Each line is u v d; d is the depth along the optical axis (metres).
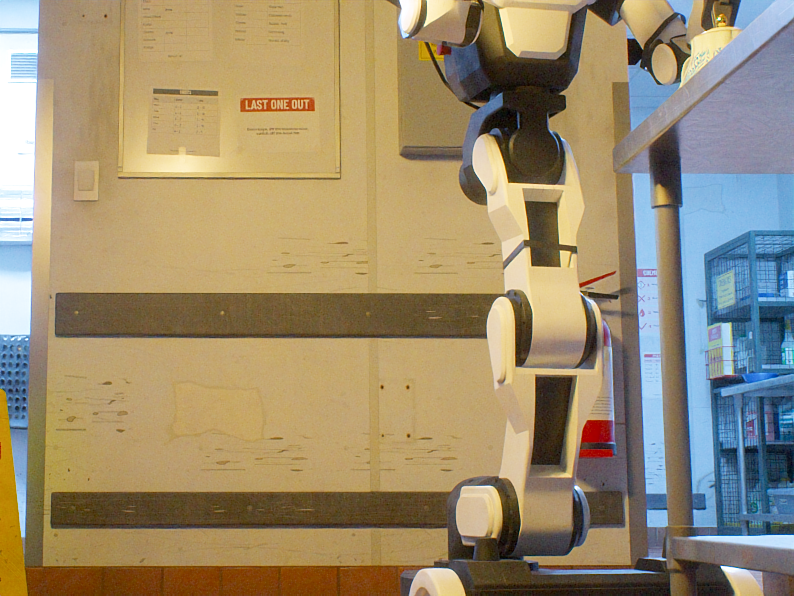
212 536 4.069
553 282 2.681
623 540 4.093
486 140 2.810
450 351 4.166
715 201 9.314
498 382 2.675
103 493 4.059
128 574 4.036
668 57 2.744
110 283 4.174
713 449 9.031
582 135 4.275
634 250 4.223
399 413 4.135
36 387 4.121
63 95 4.257
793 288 8.373
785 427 8.507
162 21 4.285
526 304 2.652
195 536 4.068
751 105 2.069
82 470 4.089
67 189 4.214
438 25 2.598
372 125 4.262
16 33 7.261
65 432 4.104
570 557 4.083
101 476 4.088
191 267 4.186
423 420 4.133
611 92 4.297
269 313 4.149
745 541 2.086
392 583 4.050
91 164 4.218
